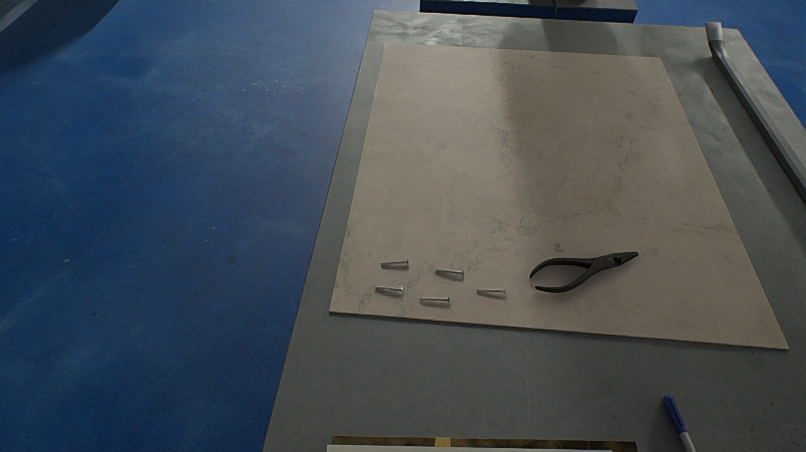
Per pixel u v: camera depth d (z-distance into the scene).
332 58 2.452
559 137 0.849
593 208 0.745
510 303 0.638
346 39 2.567
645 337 0.611
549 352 0.598
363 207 0.741
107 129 2.089
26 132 2.071
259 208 1.813
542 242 0.702
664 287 0.656
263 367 1.423
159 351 1.452
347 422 0.543
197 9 2.752
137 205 1.817
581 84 0.949
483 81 0.952
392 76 0.960
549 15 1.173
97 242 1.706
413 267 0.672
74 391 1.373
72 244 1.699
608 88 0.941
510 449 0.523
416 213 0.735
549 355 0.596
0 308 1.537
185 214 1.791
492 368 0.584
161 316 1.525
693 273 0.671
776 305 0.643
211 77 2.338
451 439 0.529
